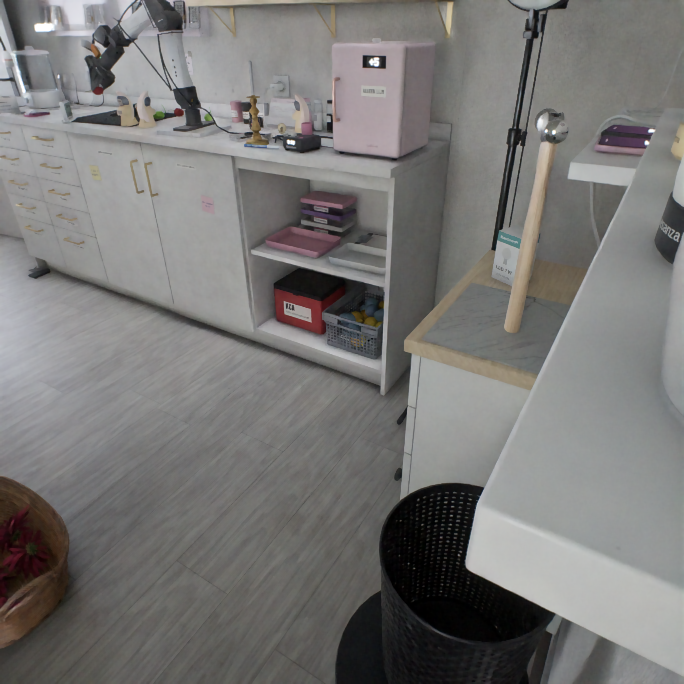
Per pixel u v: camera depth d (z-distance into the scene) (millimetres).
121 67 2601
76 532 1501
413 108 1597
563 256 1872
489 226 1967
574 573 94
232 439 1831
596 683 587
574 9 1521
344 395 2042
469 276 1166
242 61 2208
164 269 2391
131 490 1635
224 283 2208
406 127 1591
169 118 2386
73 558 1428
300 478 1672
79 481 1668
